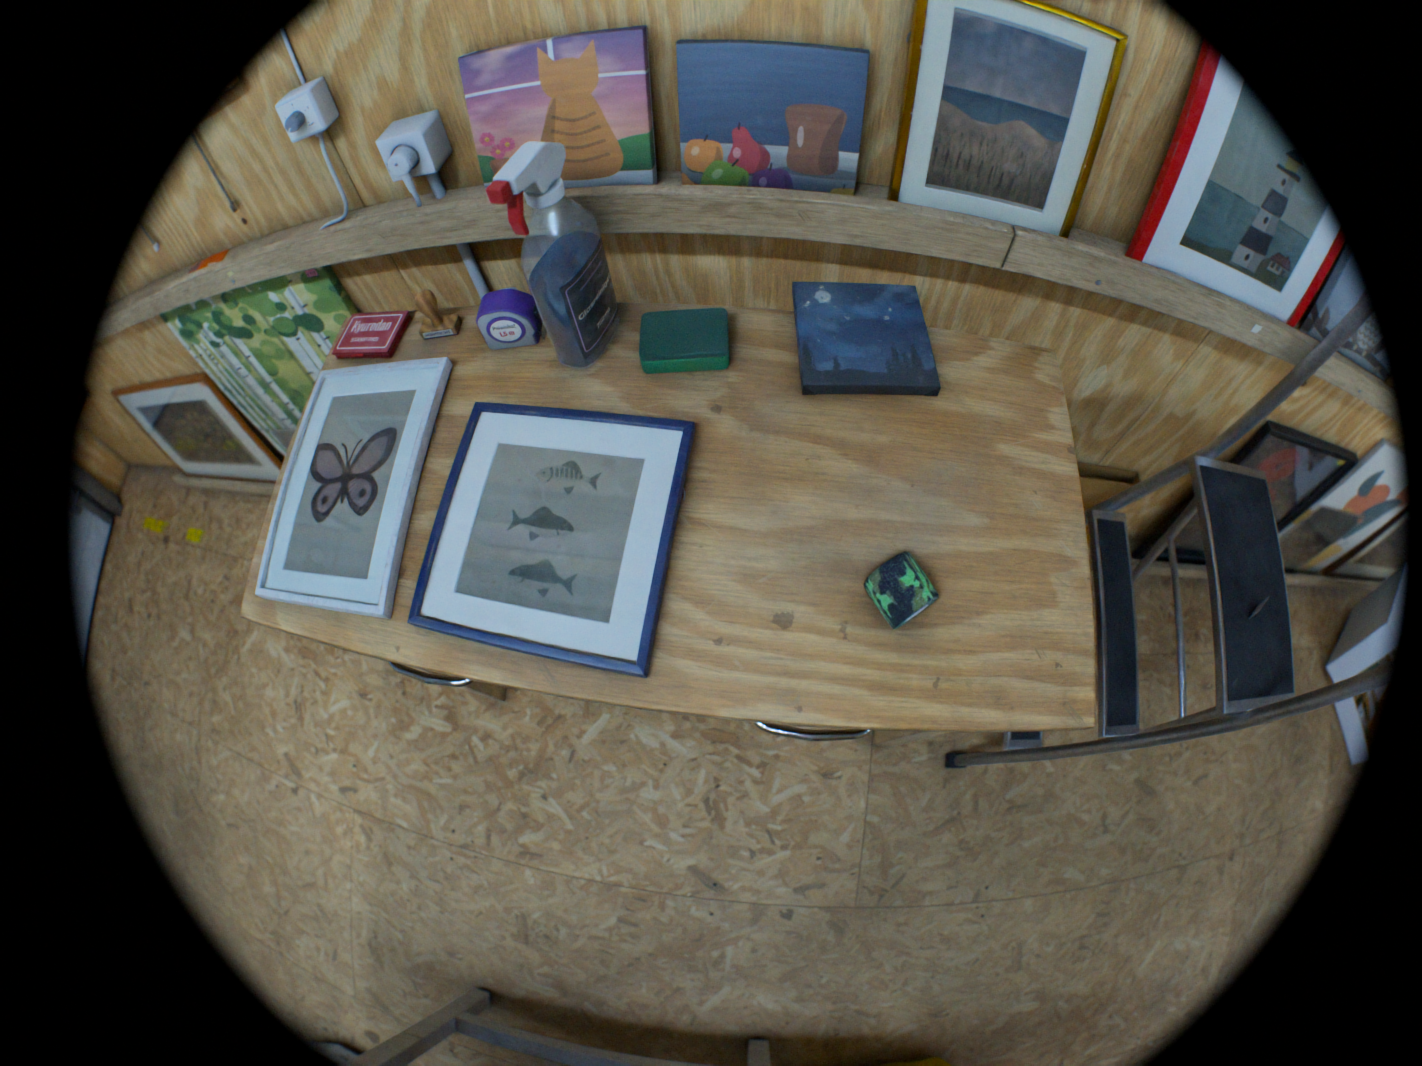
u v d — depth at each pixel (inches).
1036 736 40.85
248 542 57.59
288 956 38.67
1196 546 49.60
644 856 46.38
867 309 26.47
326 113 17.79
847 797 48.13
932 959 41.81
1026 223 21.93
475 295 32.45
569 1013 40.01
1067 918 42.05
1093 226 22.72
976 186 21.02
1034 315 29.41
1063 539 22.99
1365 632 40.82
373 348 26.69
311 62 15.34
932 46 15.90
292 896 41.98
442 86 18.75
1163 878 42.21
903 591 20.31
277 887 42.11
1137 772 47.04
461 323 27.73
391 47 16.06
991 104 17.54
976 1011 39.07
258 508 59.31
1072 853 44.65
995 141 18.96
